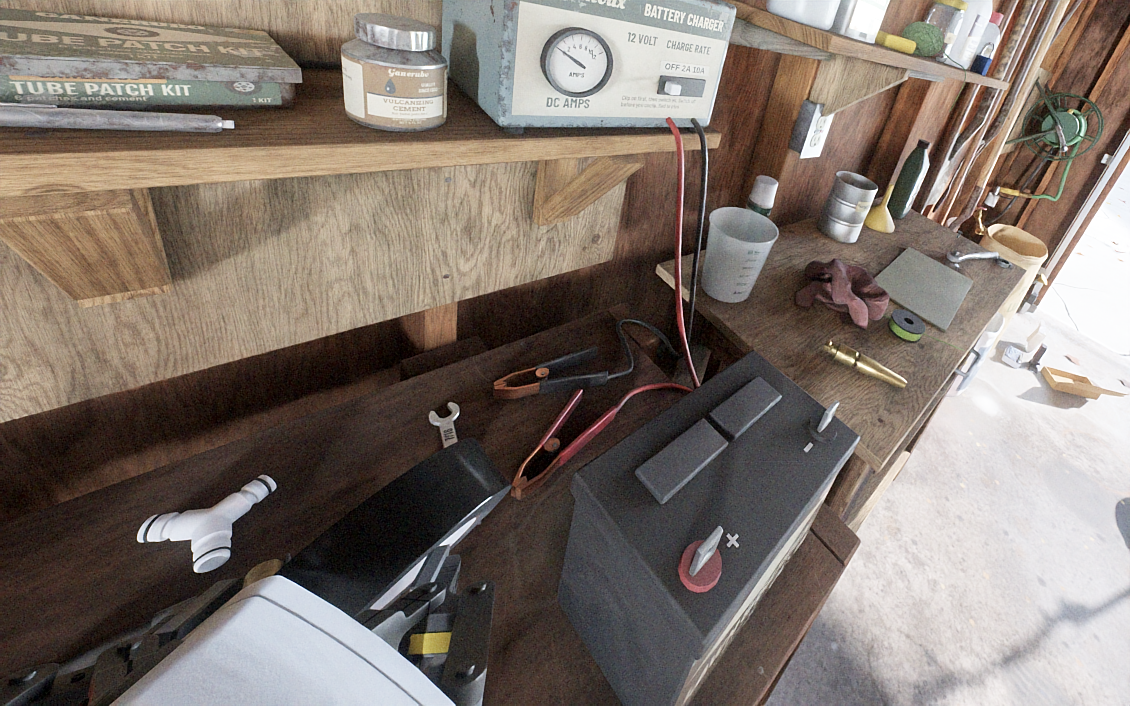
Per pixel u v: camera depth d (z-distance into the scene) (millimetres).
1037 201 2757
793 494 337
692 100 446
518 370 539
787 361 656
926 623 1142
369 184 412
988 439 1773
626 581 291
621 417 524
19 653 272
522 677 322
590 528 309
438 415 466
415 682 80
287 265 395
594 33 334
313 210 391
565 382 526
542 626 348
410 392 479
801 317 759
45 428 403
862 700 976
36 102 212
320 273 416
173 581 315
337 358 556
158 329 353
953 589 1234
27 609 287
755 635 381
